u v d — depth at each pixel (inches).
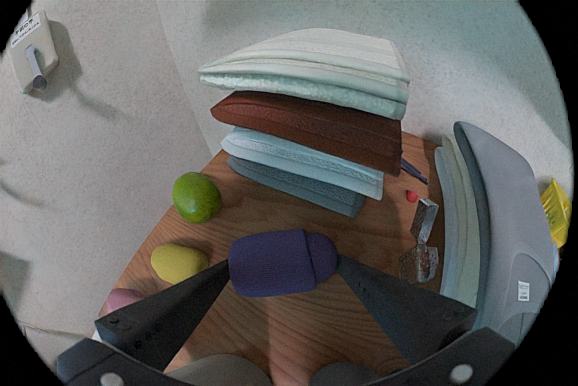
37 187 6.10
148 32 12.07
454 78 6.34
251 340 4.65
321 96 3.78
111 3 6.48
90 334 9.04
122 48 10.54
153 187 20.27
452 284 3.67
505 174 3.95
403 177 8.55
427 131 10.03
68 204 9.71
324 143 4.47
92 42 7.34
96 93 10.21
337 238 7.03
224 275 4.87
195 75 17.25
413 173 8.33
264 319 5.20
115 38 9.27
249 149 6.84
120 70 11.55
